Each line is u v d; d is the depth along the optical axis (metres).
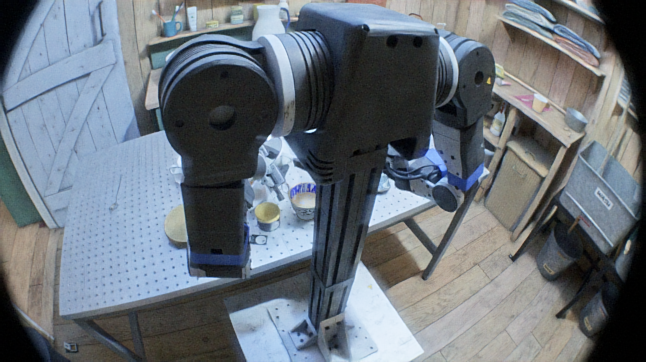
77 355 0.871
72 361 0.831
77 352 0.884
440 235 1.644
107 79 1.135
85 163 0.901
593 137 1.175
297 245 0.706
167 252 0.658
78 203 0.744
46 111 1.025
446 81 0.301
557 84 1.350
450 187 0.466
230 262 0.335
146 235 0.689
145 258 0.635
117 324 1.081
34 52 0.806
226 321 1.206
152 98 1.085
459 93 0.324
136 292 0.560
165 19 1.231
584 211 0.957
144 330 1.095
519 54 1.565
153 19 1.197
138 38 1.219
